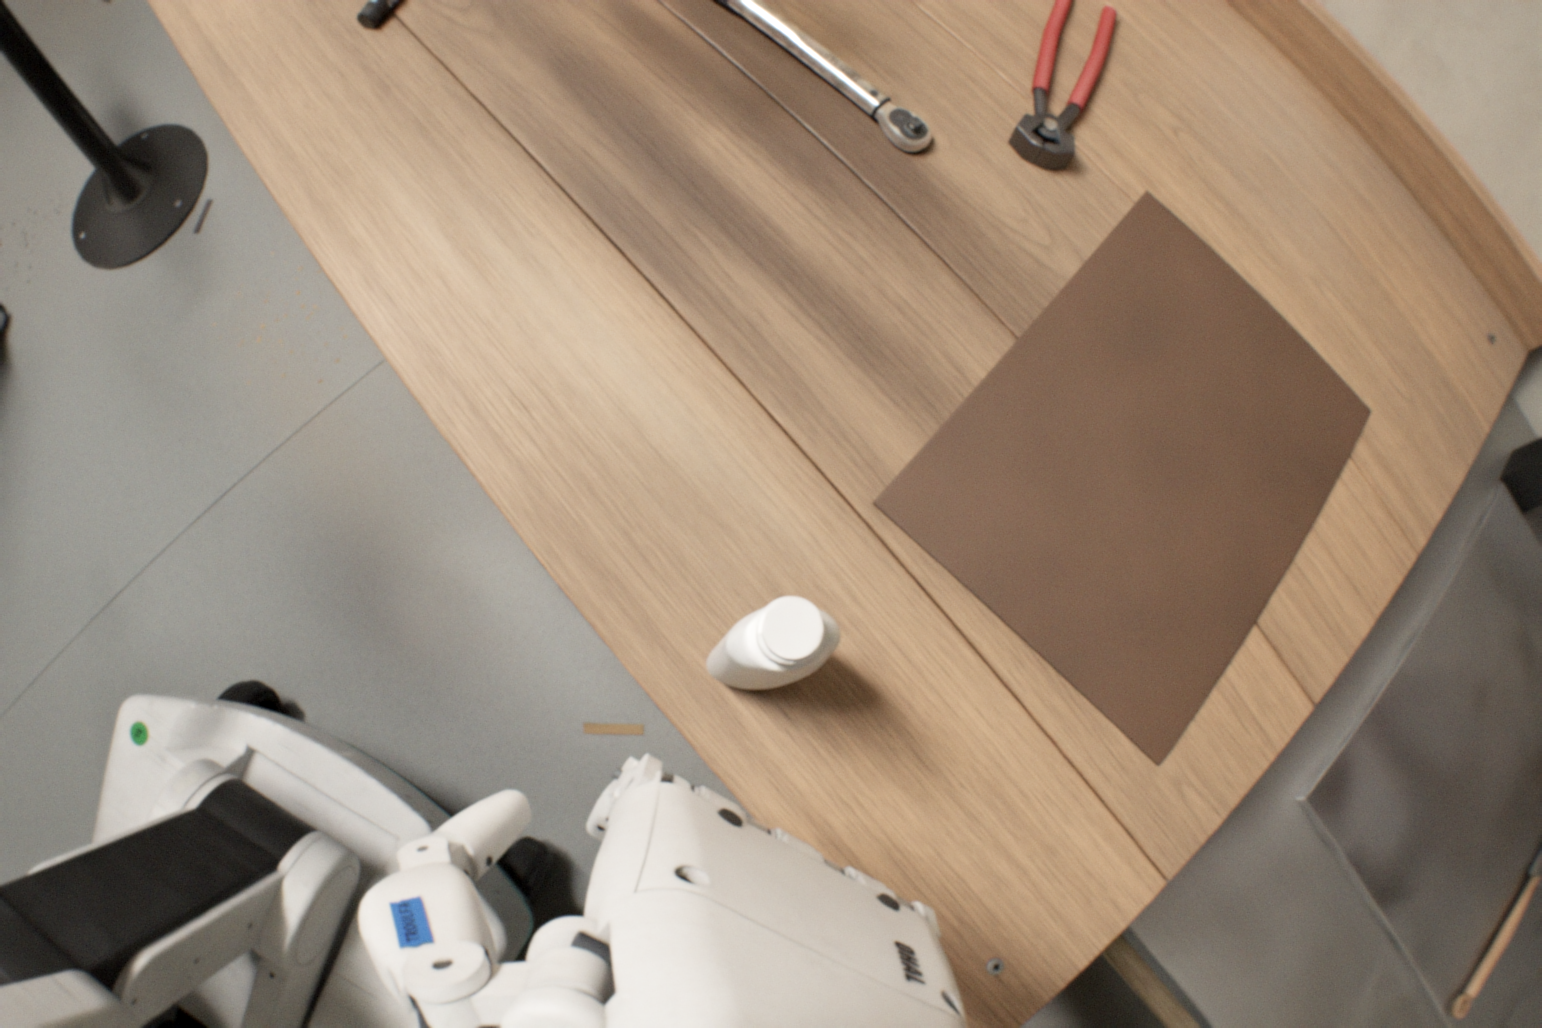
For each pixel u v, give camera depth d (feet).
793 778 1.500
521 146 1.761
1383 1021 1.589
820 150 1.775
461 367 1.633
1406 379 1.750
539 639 4.452
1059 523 1.609
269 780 3.283
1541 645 1.786
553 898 4.167
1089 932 1.455
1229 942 1.638
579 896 4.177
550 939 0.482
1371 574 1.634
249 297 4.794
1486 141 1.614
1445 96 1.645
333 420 4.650
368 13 1.768
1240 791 1.522
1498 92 1.485
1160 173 1.821
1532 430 1.978
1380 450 1.702
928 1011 0.489
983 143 1.804
